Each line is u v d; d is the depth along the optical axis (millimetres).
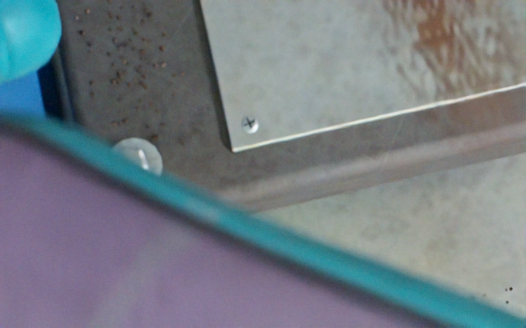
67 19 335
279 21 331
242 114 328
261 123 328
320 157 330
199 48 333
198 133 331
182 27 334
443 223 362
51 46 138
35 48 135
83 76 333
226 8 331
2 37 131
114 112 332
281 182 330
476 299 51
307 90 329
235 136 328
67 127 51
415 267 361
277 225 51
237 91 329
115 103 332
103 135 331
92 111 332
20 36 133
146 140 331
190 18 334
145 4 335
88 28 334
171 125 331
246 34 331
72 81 333
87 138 51
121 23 334
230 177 329
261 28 331
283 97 329
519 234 362
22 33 133
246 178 329
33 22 133
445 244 361
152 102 332
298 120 328
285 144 330
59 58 368
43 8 135
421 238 362
